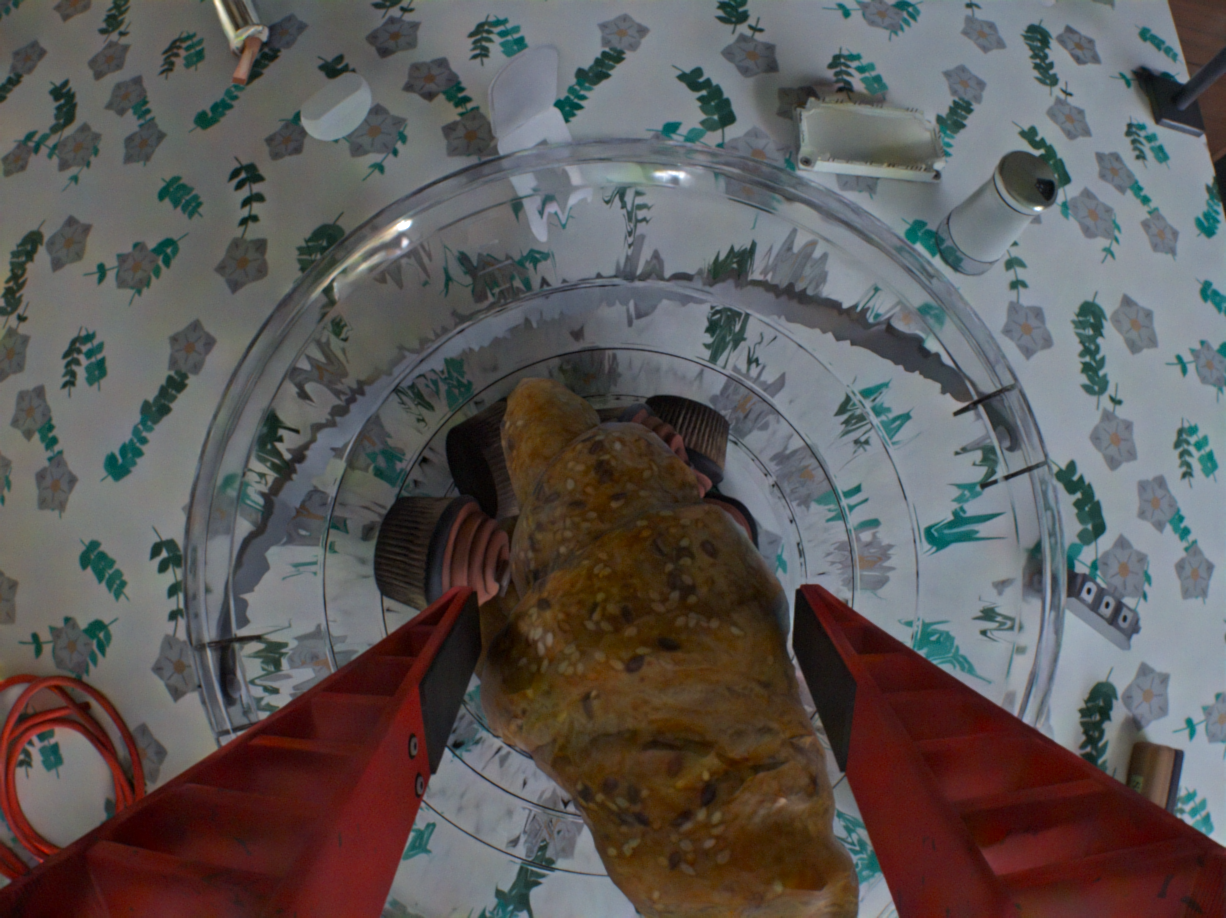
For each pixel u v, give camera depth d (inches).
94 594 18.92
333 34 22.90
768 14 23.61
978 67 23.64
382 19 23.07
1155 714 19.35
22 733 17.68
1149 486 20.78
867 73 23.26
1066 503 20.56
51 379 20.13
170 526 19.44
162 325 20.61
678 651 5.11
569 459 6.42
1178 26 35.64
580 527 6.04
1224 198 53.42
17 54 22.68
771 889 4.59
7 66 22.55
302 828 2.99
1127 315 21.92
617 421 14.88
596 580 5.49
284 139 21.98
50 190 21.48
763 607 5.69
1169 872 2.39
